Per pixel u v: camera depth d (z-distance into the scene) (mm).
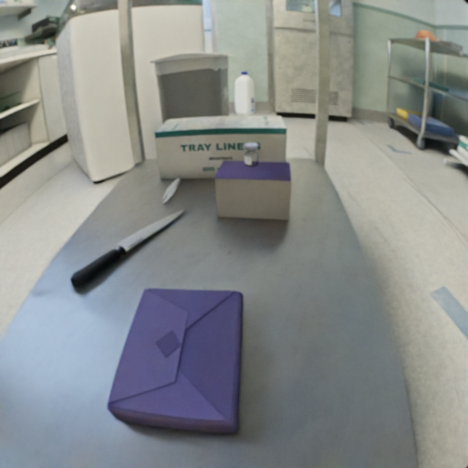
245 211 663
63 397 311
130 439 274
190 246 594
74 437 263
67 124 1596
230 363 331
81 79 1072
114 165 1379
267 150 807
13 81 1615
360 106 2451
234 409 281
